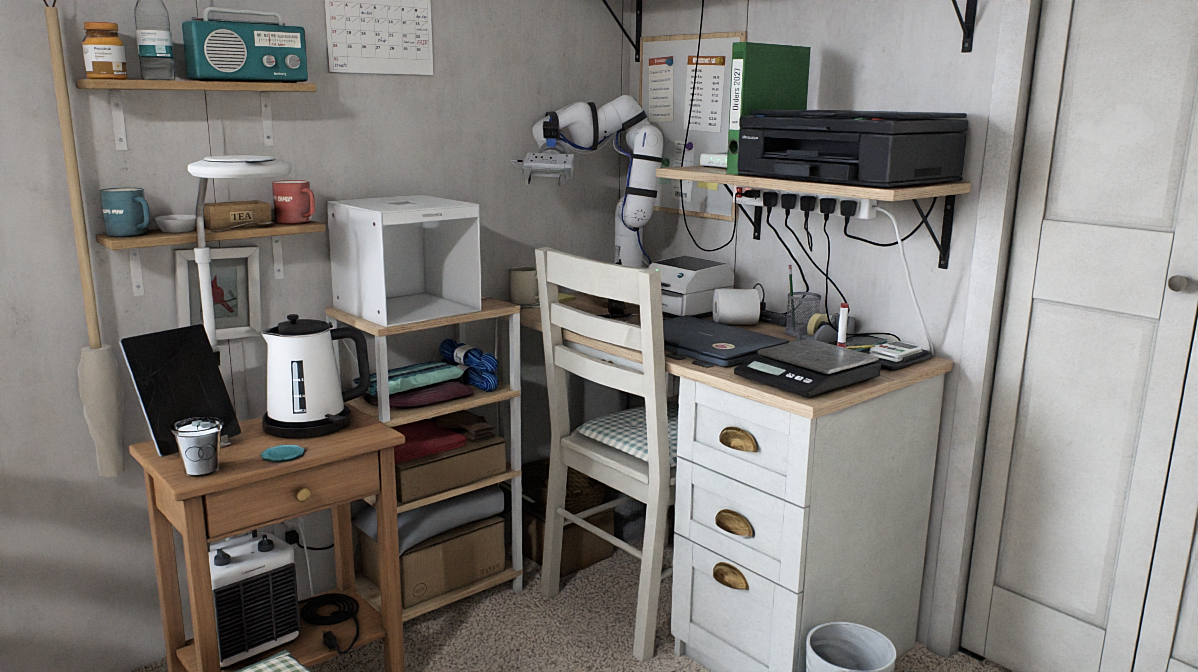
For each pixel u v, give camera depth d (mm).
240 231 1979
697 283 2400
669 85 2621
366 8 2183
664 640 2288
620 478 2221
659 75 2646
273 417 1905
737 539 1987
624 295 2021
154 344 1819
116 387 1925
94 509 2016
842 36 2188
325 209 2223
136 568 2101
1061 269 1922
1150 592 1888
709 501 2035
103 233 1918
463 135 2431
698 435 2029
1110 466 1910
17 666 1978
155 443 1762
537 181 2619
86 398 1902
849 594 2004
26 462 1910
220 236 1953
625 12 2698
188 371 1848
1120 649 1952
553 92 2593
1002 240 1975
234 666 1886
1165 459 1826
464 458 2288
